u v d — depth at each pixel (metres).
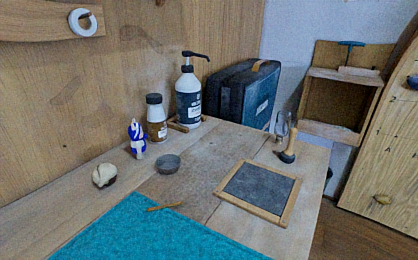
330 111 1.389
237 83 0.848
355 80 1.091
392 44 1.111
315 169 0.550
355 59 1.208
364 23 1.141
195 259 0.338
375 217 1.410
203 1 0.827
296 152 0.618
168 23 0.684
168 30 0.692
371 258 1.243
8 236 0.378
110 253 0.343
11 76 0.387
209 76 0.922
